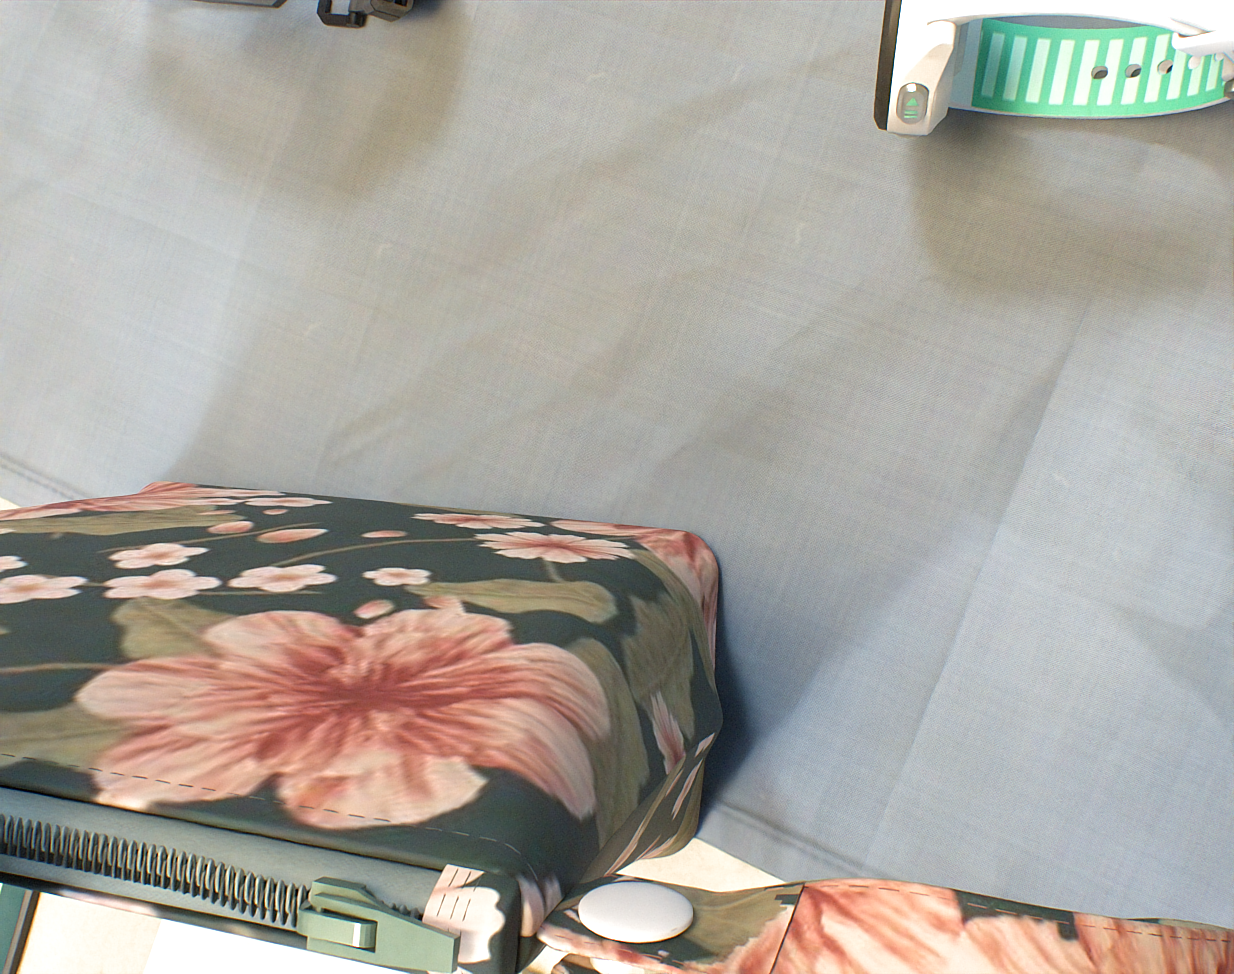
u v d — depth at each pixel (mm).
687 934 139
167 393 347
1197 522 268
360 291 330
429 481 323
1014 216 281
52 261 360
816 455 293
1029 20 281
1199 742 267
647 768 206
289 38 338
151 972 342
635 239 307
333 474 331
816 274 294
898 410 288
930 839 283
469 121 322
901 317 288
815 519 293
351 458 329
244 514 284
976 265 283
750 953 138
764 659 295
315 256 334
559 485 312
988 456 281
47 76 362
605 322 309
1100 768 273
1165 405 271
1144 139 273
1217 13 216
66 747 165
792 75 297
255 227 340
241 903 142
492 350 318
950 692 283
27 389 361
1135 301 273
